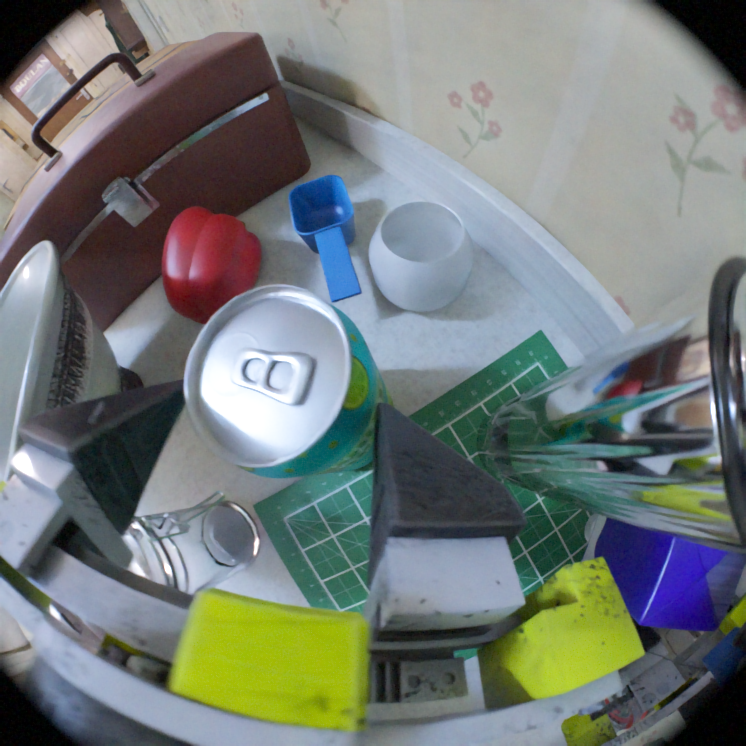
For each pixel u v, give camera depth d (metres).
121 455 0.061
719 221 0.055
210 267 0.171
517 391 0.182
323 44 0.163
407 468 0.062
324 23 0.136
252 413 0.087
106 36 0.887
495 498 0.053
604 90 0.062
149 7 0.291
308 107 0.255
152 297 0.253
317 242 0.193
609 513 0.054
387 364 0.201
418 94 0.152
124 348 0.245
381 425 0.085
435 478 0.059
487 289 0.203
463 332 0.198
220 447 0.085
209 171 0.197
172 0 0.205
